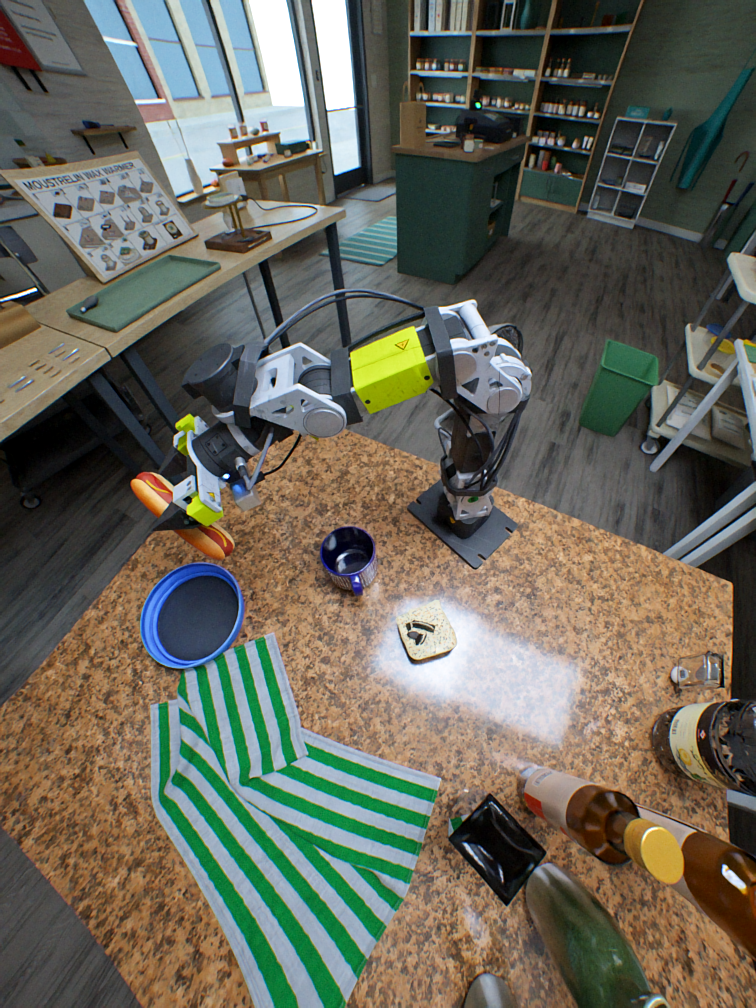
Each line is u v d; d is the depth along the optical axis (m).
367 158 4.427
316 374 0.369
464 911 0.358
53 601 1.277
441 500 0.624
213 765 0.444
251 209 1.440
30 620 1.227
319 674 0.523
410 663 0.535
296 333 2.328
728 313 2.771
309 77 3.117
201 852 0.383
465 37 3.439
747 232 3.281
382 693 0.510
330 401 0.351
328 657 0.538
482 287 2.737
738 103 3.016
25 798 0.407
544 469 1.691
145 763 0.438
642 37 2.989
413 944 0.341
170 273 1.051
